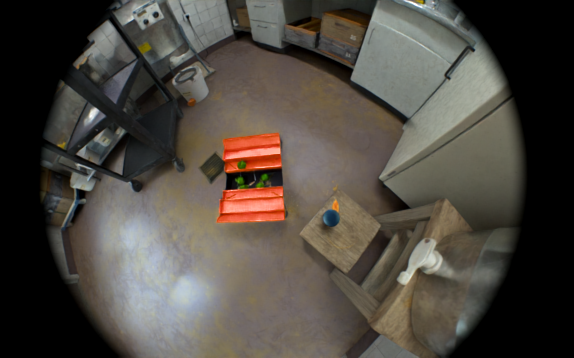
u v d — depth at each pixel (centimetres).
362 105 121.4
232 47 169.7
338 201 79.1
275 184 99.1
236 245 87.6
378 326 26.7
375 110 119.4
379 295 37.7
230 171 92.2
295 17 118.8
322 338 65.1
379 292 38.8
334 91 127.8
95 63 60.6
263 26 126.1
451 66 46.6
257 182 100.3
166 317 68.8
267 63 147.6
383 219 73.3
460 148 35.2
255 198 83.0
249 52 160.1
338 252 70.3
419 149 52.7
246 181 100.9
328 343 63.4
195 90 118.0
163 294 75.0
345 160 103.7
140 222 93.0
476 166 32.6
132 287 74.7
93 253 81.6
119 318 62.9
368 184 97.1
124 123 51.7
